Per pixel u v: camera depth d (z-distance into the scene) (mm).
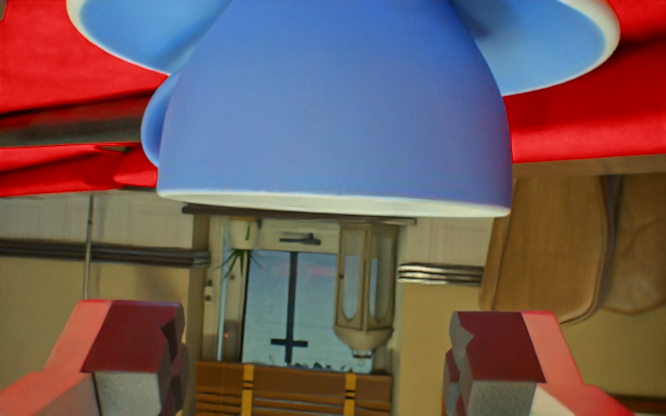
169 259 2447
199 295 2563
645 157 292
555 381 91
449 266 2311
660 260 1953
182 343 110
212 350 2600
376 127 156
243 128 160
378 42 162
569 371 93
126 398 92
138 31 217
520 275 1605
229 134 162
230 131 162
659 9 224
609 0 218
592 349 2227
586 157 298
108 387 91
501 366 93
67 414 87
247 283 2730
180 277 2462
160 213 2484
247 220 2467
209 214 2417
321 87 157
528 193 1616
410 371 2318
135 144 687
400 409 2319
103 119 429
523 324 101
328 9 166
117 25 206
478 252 2297
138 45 223
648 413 2174
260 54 163
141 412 94
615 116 244
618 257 2004
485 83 177
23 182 1031
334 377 2394
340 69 158
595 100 256
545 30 205
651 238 1962
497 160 176
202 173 165
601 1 157
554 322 102
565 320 1524
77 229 2533
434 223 2324
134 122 409
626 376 2207
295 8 168
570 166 340
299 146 156
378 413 2377
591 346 2228
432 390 2304
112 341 95
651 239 1962
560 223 1546
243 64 164
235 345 2665
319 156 155
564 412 87
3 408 83
